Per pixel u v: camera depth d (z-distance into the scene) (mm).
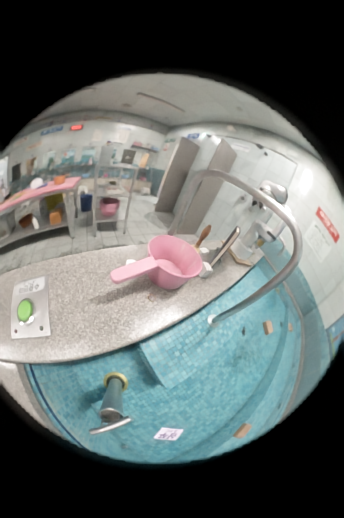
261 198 228
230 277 460
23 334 89
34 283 174
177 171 1729
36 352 89
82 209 1569
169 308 278
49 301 176
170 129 1753
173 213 2574
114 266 309
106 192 966
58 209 884
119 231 1502
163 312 266
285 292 923
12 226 523
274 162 460
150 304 270
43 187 547
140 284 299
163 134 1946
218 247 578
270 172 614
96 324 197
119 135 1568
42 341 114
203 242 587
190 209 1587
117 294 259
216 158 918
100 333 188
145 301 271
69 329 164
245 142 607
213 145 1084
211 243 619
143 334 217
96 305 223
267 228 419
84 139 1174
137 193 3142
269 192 229
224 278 438
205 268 363
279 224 347
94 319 202
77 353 141
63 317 173
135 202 2475
